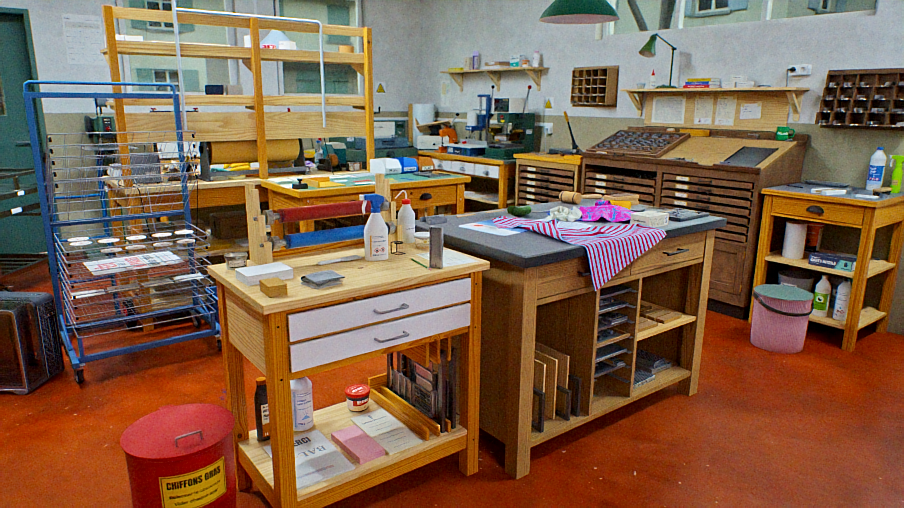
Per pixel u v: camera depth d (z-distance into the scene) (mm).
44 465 2457
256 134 4084
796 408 2961
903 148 3764
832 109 4036
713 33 4612
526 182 5590
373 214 2194
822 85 4072
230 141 4062
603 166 5158
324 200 3748
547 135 6098
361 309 1948
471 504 2240
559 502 2255
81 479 2369
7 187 4637
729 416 2881
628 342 2727
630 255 2472
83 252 5702
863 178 3957
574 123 5802
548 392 2571
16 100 5434
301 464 2114
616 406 2711
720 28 4656
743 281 4079
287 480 1917
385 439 2271
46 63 5358
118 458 2508
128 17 3514
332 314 1888
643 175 5031
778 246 4255
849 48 3919
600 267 2372
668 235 2623
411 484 2354
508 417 2372
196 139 3863
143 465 1781
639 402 3008
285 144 4278
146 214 3651
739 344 3739
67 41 5415
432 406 2353
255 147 4155
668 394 3093
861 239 3506
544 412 2608
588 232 2441
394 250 2381
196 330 3896
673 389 3147
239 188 4068
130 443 1818
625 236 2458
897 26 3703
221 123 3936
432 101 7539
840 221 3578
